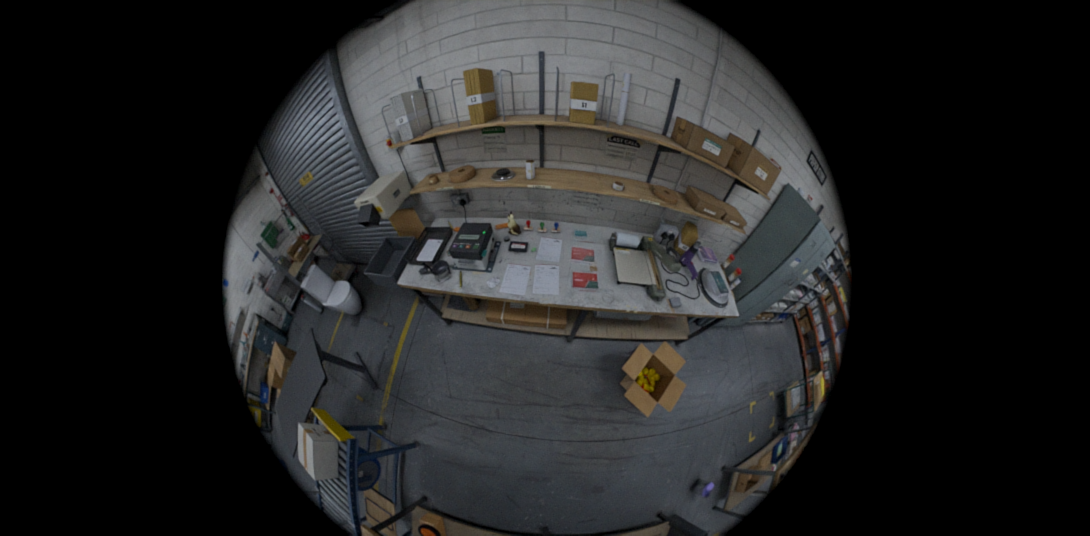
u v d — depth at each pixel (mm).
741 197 822
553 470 1077
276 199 940
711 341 1606
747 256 1082
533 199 1310
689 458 932
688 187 902
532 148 979
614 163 977
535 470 1081
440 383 1494
